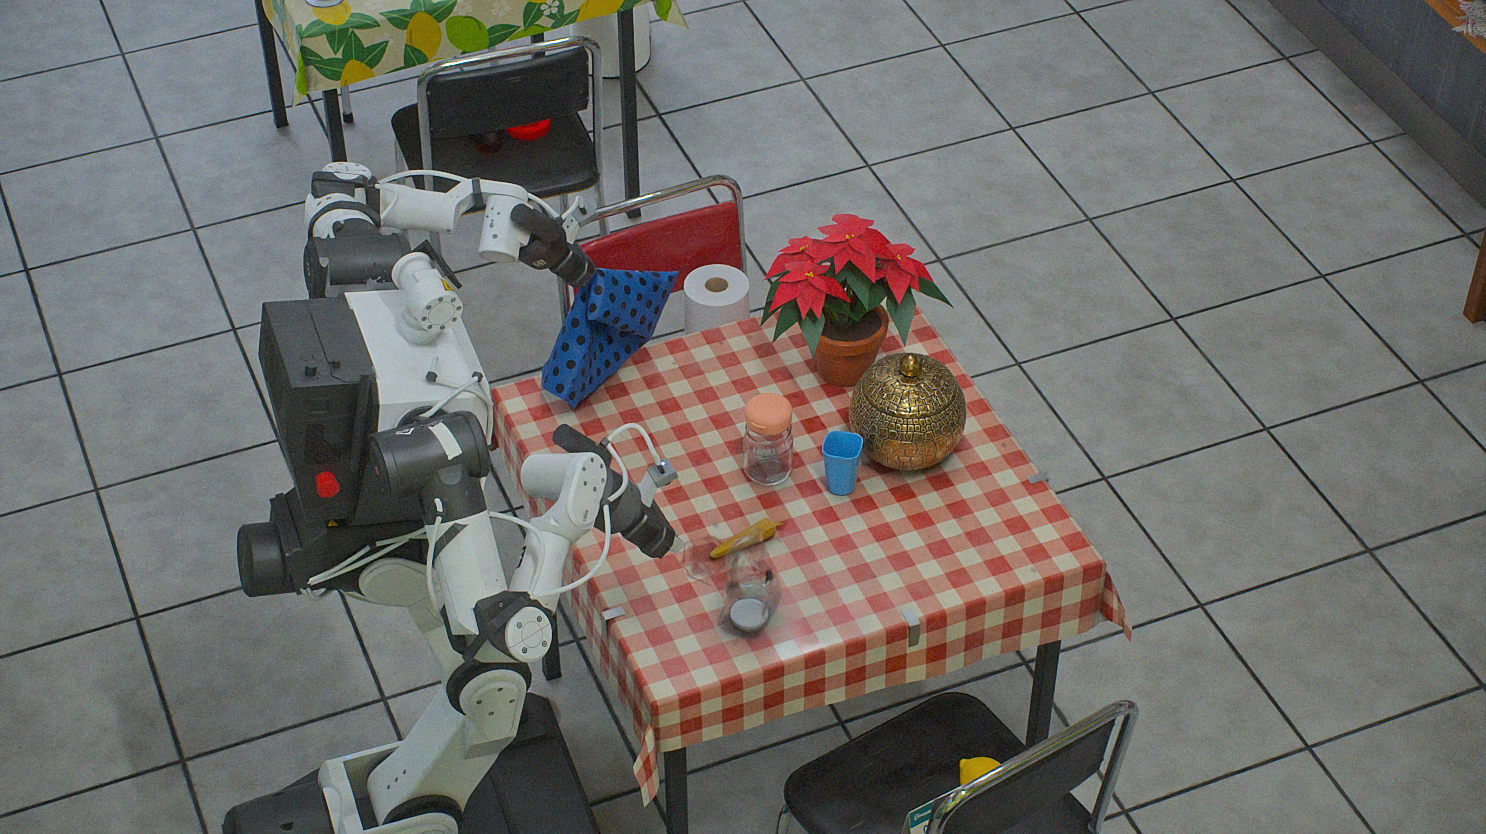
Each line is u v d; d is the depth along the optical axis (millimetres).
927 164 5994
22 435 5294
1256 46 6362
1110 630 4861
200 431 5301
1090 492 5149
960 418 4059
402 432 3346
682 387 4290
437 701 4109
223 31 6436
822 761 4048
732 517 4053
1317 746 4641
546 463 3510
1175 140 6062
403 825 4100
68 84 6261
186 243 5780
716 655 3829
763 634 3861
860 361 4236
